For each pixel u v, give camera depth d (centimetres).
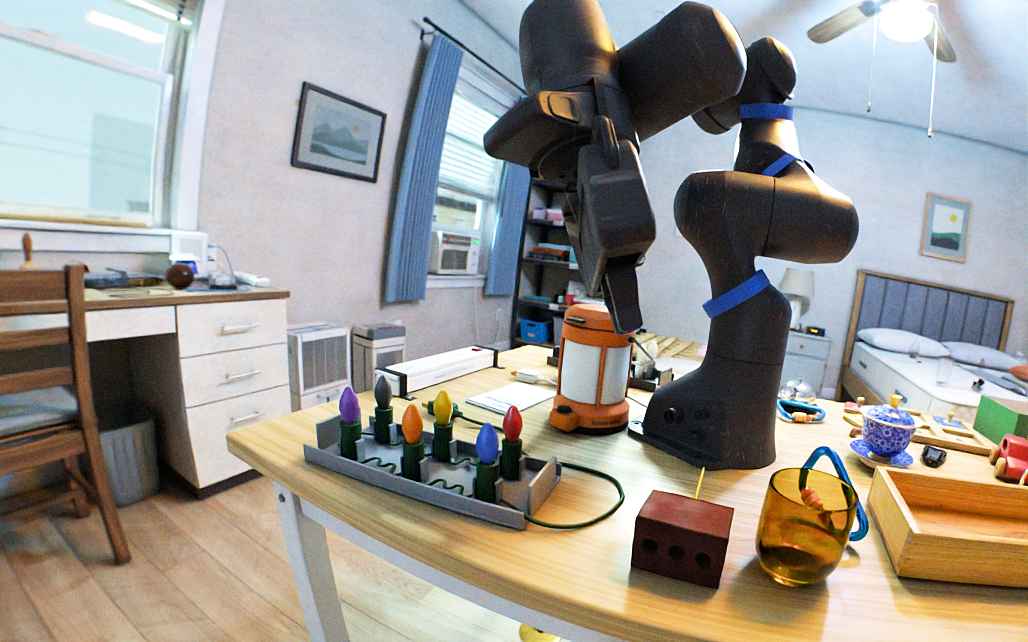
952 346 323.3
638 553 31.8
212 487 104.0
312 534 41.1
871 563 35.5
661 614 27.2
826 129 362.4
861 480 54.0
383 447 41.3
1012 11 163.5
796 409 81.3
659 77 34.2
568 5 29.3
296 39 140.1
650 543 32.7
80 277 55.1
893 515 37.9
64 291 52.9
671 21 31.6
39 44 62.5
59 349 79.7
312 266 181.8
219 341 101.4
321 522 38.8
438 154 242.9
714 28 31.4
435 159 240.4
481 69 274.6
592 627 27.1
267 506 110.0
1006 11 165.2
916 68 248.9
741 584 31.6
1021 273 342.0
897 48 231.7
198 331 94.1
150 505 88.5
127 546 68.3
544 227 418.6
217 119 118.4
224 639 62.8
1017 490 42.6
